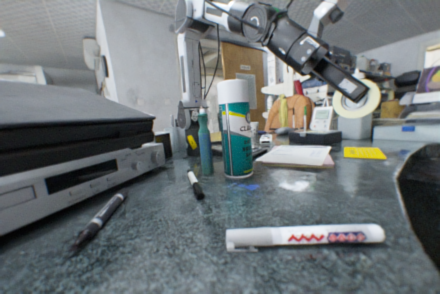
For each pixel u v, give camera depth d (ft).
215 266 0.490
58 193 0.842
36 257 0.595
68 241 0.660
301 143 2.203
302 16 9.649
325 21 0.934
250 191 0.951
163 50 8.524
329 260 0.480
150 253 0.560
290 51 0.977
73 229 0.735
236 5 1.193
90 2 7.330
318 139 2.013
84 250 0.603
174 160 1.851
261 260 0.497
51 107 0.935
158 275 0.478
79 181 0.924
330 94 6.153
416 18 11.333
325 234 0.523
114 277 0.485
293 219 0.672
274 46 1.045
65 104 1.050
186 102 1.803
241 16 1.158
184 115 1.800
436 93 2.305
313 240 0.524
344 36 12.928
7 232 0.696
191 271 0.481
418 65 14.536
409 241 0.528
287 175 1.141
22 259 0.593
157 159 1.414
